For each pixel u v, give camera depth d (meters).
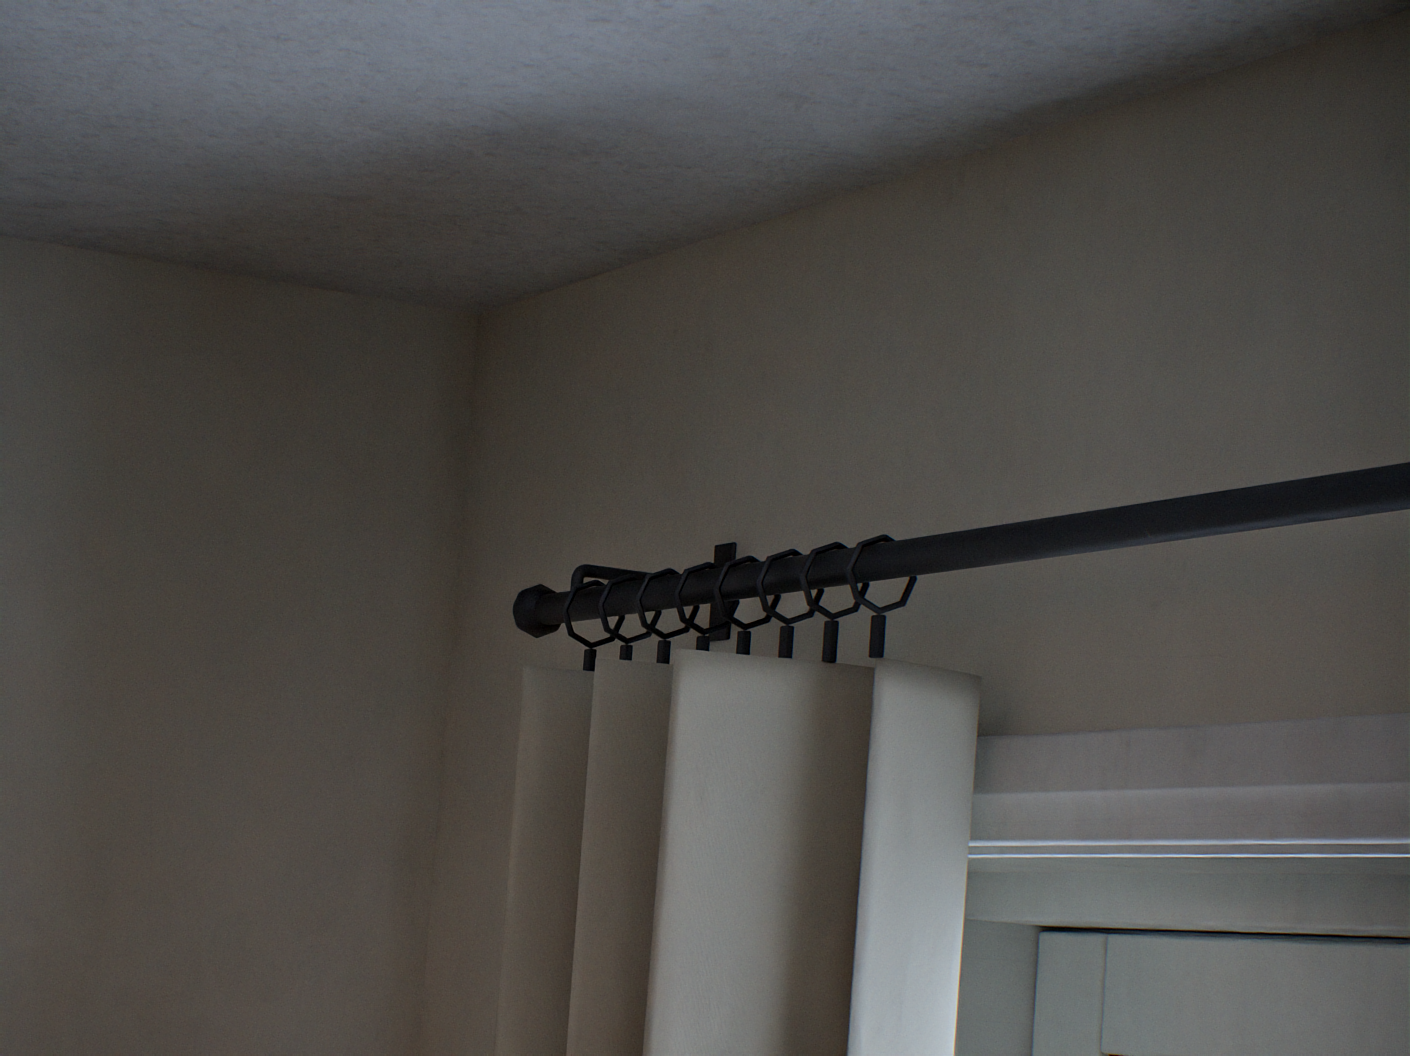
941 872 1.793
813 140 1.943
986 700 1.867
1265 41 1.685
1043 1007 2.080
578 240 2.248
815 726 1.815
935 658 1.917
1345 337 1.629
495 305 2.484
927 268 1.972
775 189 2.067
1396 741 1.543
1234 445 1.696
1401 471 1.413
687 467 2.205
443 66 1.844
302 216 2.238
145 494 2.404
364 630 2.470
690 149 1.985
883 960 1.766
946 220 1.960
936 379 1.950
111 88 1.944
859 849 1.814
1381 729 1.553
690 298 2.229
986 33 1.707
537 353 2.426
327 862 2.446
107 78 1.922
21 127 2.052
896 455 1.979
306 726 2.446
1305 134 1.674
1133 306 1.786
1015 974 2.089
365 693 2.467
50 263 2.384
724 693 1.807
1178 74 1.754
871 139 1.931
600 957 1.870
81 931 2.364
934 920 1.788
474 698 2.453
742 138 1.950
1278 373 1.672
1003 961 2.085
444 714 2.493
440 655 2.495
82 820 2.369
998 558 1.678
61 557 2.374
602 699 1.886
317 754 2.448
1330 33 1.663
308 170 2.108
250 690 2.429
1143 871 1.900
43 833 2.356
